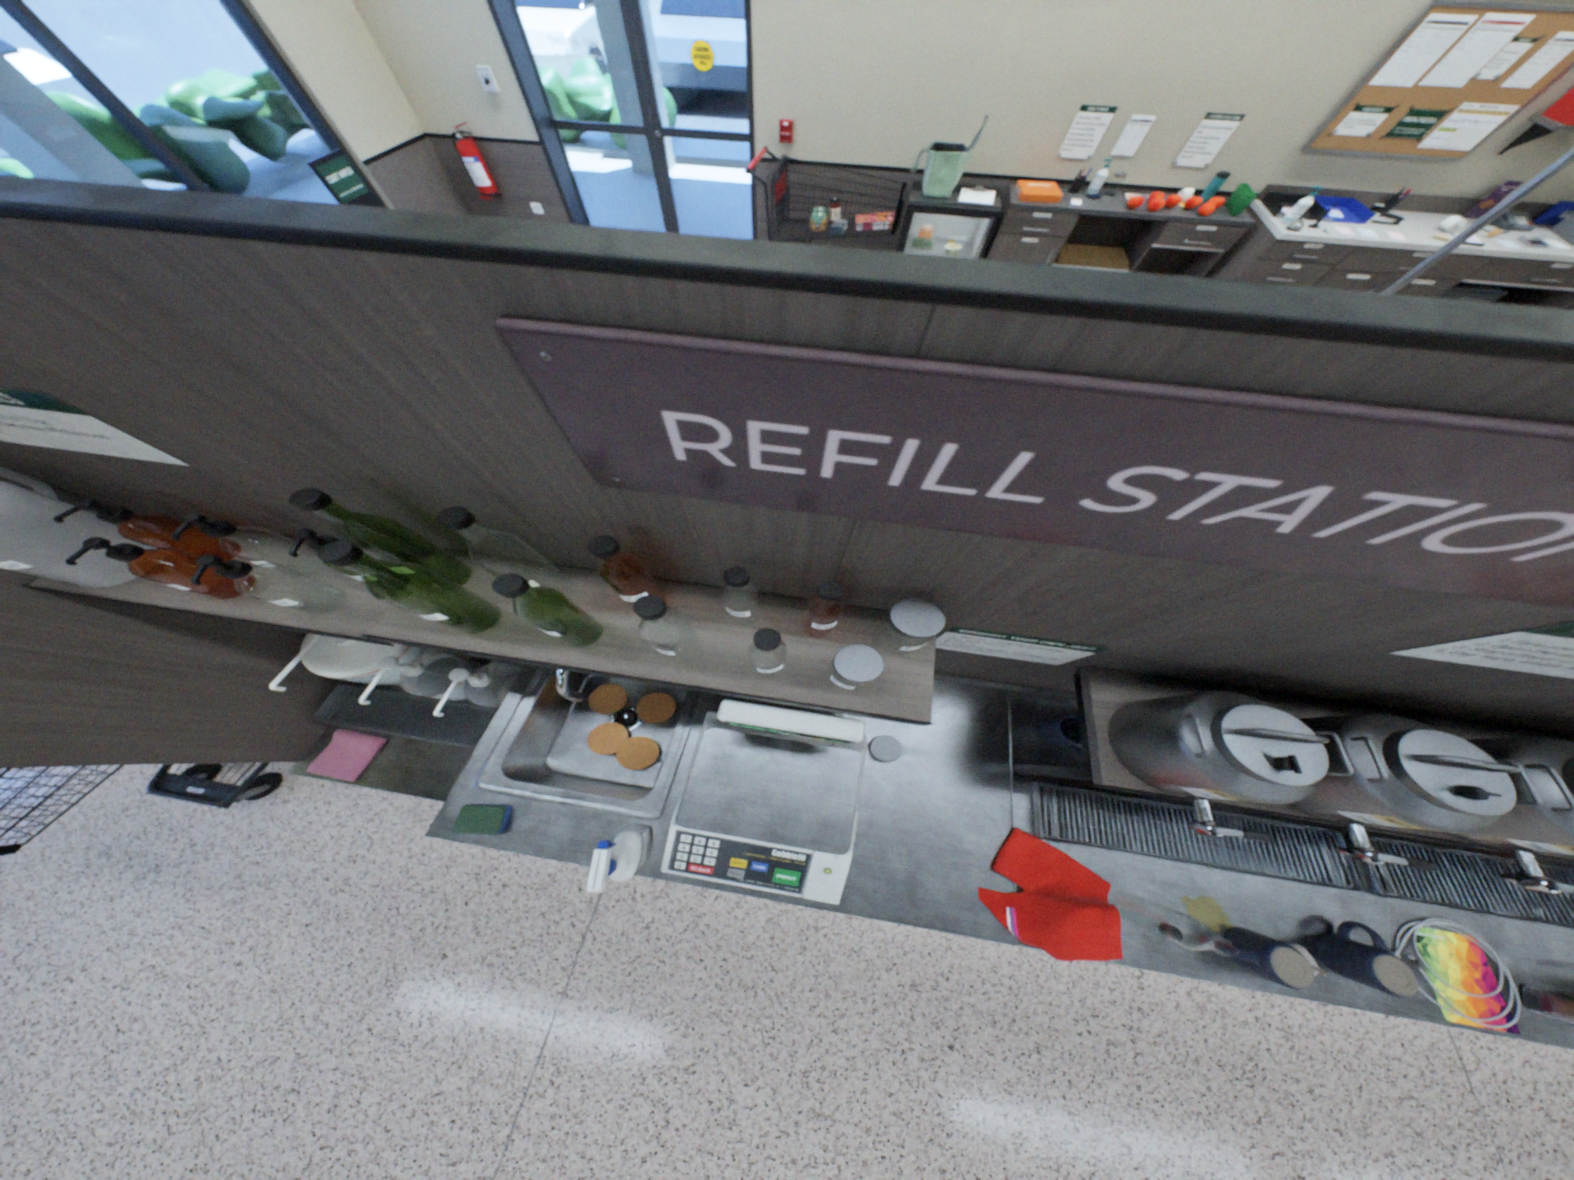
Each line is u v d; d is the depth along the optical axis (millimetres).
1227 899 978
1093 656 864
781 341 313
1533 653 571
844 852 895
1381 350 258
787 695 711
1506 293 3018
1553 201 2935
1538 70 2448
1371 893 983
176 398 504
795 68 2898
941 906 963
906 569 629
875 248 3821
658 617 533
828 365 307
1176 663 828
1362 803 679
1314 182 3025
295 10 2679
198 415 531
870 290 265
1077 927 881
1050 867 1000
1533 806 629
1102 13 2514
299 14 2700
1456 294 3052
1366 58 2519
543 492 580
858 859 1007
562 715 1326
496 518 682
